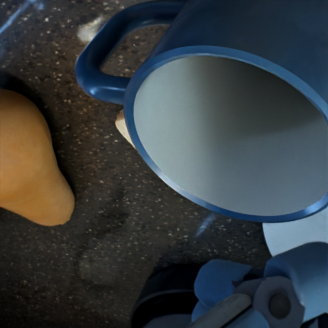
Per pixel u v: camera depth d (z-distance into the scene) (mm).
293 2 219
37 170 385
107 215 463
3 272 581
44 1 347
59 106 401
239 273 196
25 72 391
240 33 204
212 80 287
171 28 227
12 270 572
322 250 166
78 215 476
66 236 502
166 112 258
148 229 456
